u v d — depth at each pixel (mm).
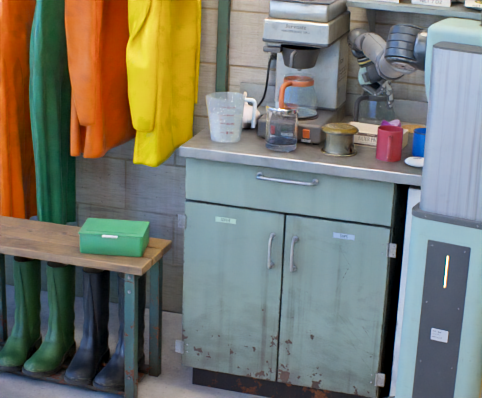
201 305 3878
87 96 3898
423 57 3042
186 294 3883
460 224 2915
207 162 3721
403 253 3623
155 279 3974
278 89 3951
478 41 2904
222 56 4224
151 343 4053
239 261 3789
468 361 3008
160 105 3909
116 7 4072
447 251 2951
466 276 2945
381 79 3799
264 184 3685
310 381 3841
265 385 3962
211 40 4250
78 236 3964
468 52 2804
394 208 3600
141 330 4053
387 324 3792
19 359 4024
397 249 3787
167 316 4595
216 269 3823
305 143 3776
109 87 4109
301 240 3703
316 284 3732
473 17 3727
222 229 3774
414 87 4078
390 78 3447
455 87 2843
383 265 3645
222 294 3843
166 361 4211
